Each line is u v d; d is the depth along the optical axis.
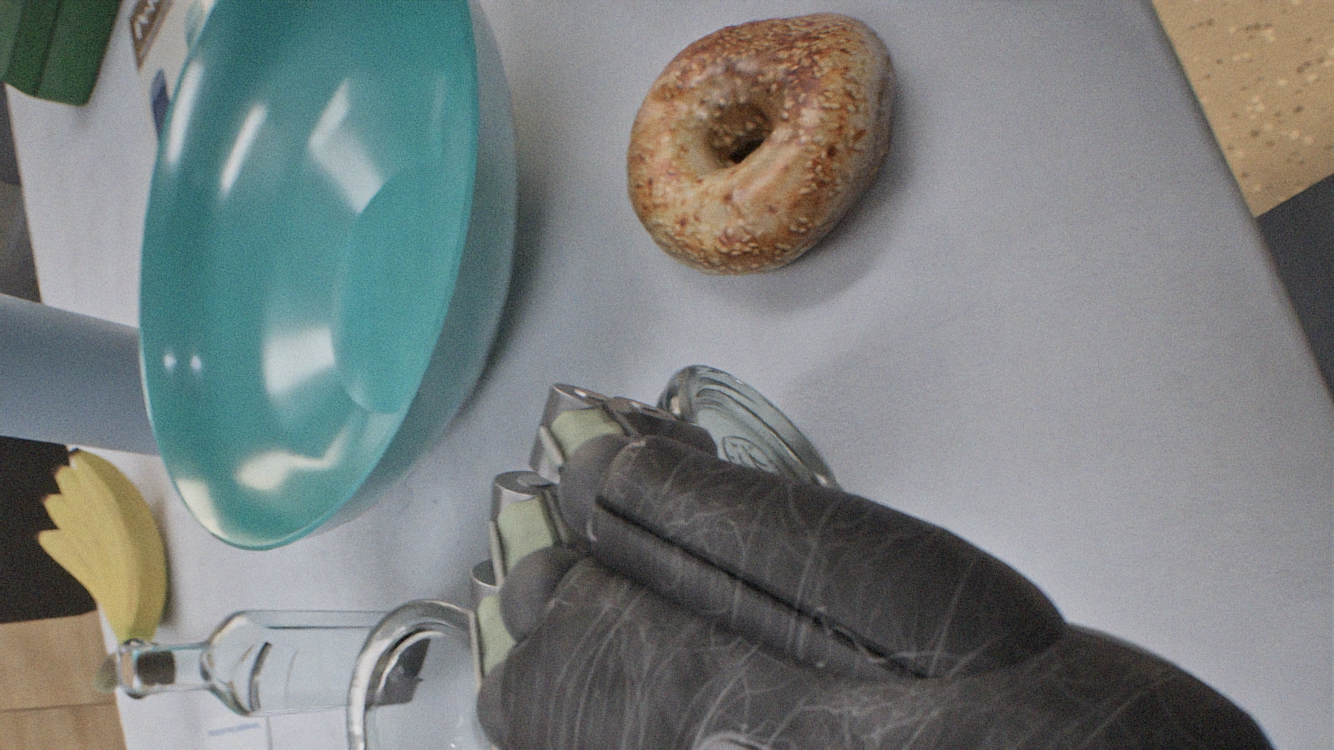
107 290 0.652
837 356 0.264
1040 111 0.215
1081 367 0.218
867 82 0.221
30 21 0.570
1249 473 0.196
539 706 0.122
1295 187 0.661
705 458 0.104
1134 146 0.202
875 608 0.090
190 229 0.420
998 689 0.084
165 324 0.431
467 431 0.384
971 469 0.241
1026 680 0.083
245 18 0.351
